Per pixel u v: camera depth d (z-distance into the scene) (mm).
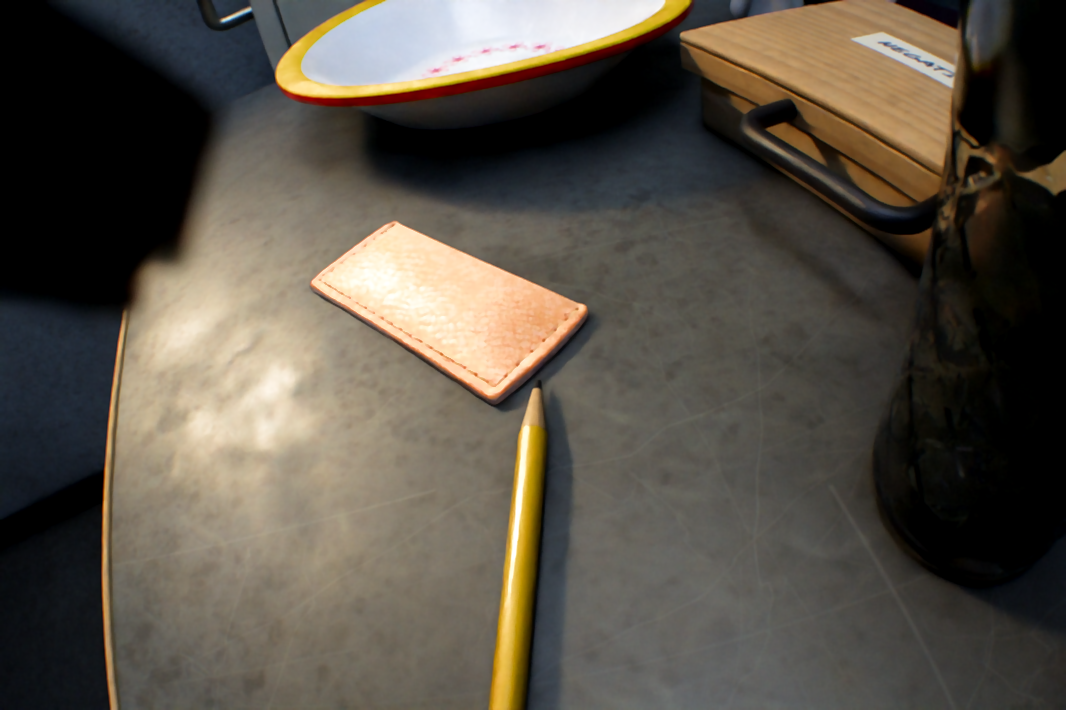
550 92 268
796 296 190
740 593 133
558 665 130
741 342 182
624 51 238
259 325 227
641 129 274
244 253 264
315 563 156
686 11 257
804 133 210
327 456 180
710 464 157
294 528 165
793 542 138
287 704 130
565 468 164
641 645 129
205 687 135
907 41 218
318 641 141
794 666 118
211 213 299
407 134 310
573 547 149
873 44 216
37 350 1065
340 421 188
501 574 147
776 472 152
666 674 124
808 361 173
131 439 199
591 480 160
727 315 190
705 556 141
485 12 373
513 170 266
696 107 282
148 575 160
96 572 1224
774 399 166
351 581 152
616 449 165
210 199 311
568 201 243
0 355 1025
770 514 144
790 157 178
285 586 153
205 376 214
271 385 204
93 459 1292
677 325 191
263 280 246
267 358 214
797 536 139
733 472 154
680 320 192
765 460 155
